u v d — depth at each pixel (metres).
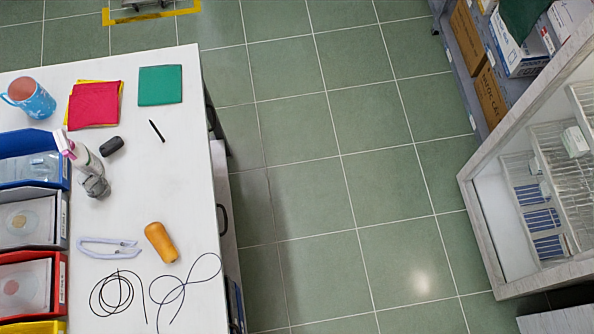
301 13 2.809
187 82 1.588
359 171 2.415
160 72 1.589
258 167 2.436
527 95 1.532
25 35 2.793
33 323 1.204
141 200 1.431
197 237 1.383
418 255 2.244
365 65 2.659
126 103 1.562
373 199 2.356
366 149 2.461
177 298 1.318
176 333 1.282
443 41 2.710
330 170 2.421
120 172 1.468
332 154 2.455
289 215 2.334
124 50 2.736
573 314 1.596
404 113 2.537
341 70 2.650
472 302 2.157
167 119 1.536
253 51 2.713
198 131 1.516
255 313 2.160
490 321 2.124
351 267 2.230
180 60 1.623
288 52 2.705
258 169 2.433
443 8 2.575
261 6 2.836
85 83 1.588
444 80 2.610
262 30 2.768
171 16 2.823
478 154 1.978
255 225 2.318
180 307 1.306
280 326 2.136
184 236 1.385
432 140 2.473
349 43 2.719
